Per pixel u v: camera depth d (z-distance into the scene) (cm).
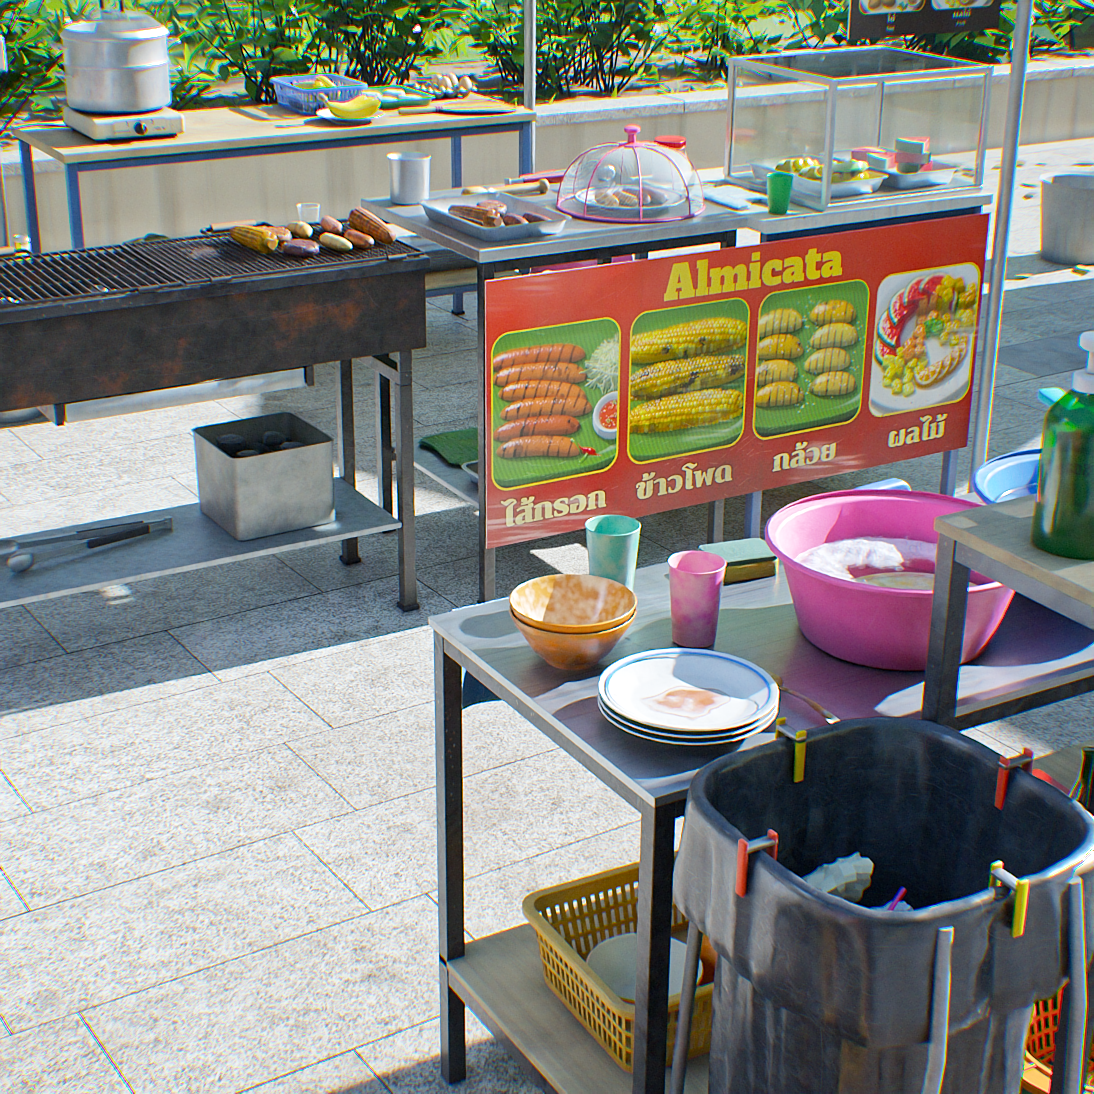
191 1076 265.2
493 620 237.7
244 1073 265.9
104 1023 276.3
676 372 417.2
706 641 230.4
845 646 225.3
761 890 176.4
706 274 412.3
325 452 397.3
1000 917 172.0
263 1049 270.9
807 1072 183.8
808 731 199.7
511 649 229.8
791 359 433.0
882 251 436.0
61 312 349.3
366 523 404.7
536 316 393.4
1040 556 193.7
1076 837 182.8
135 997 282.3
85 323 354.0
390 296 385.2
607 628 219.5
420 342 392.4
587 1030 241.8
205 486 404.0
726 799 193.6
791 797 199.2
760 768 196.1
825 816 202.2
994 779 194.7
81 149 513.8
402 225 411.4
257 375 376.1
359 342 385.1
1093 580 188.0
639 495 423.7
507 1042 243.3
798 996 174.8
